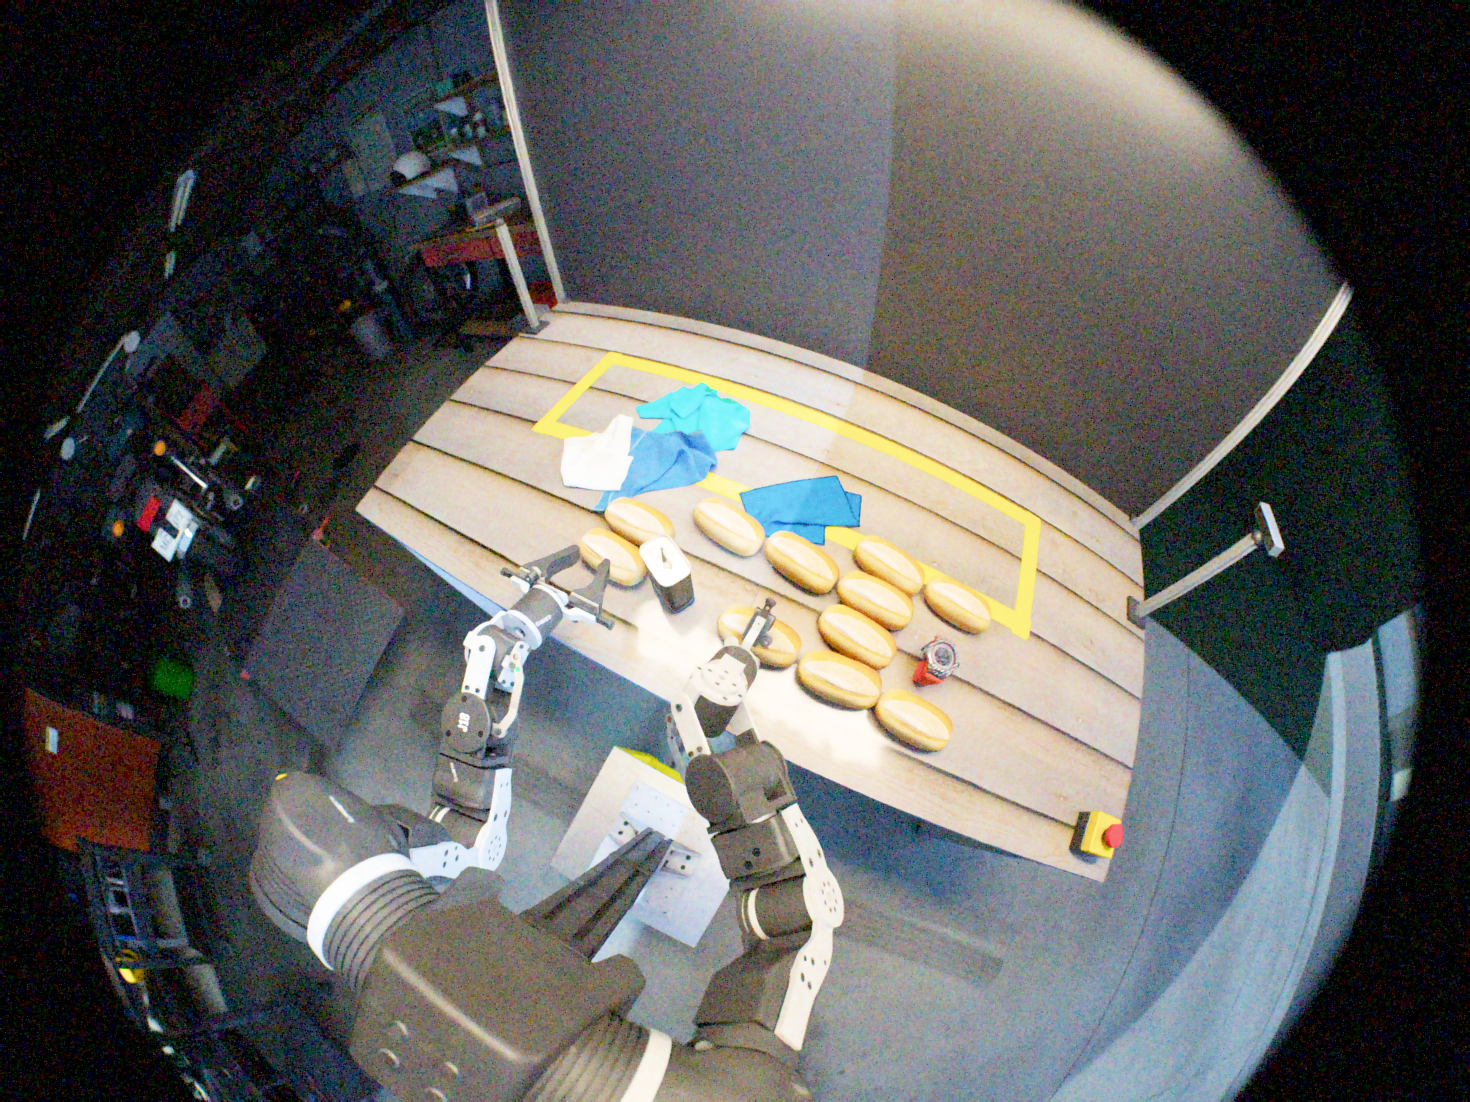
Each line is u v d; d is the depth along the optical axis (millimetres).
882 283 635
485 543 689
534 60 281
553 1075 109
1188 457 482
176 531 564
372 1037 85
